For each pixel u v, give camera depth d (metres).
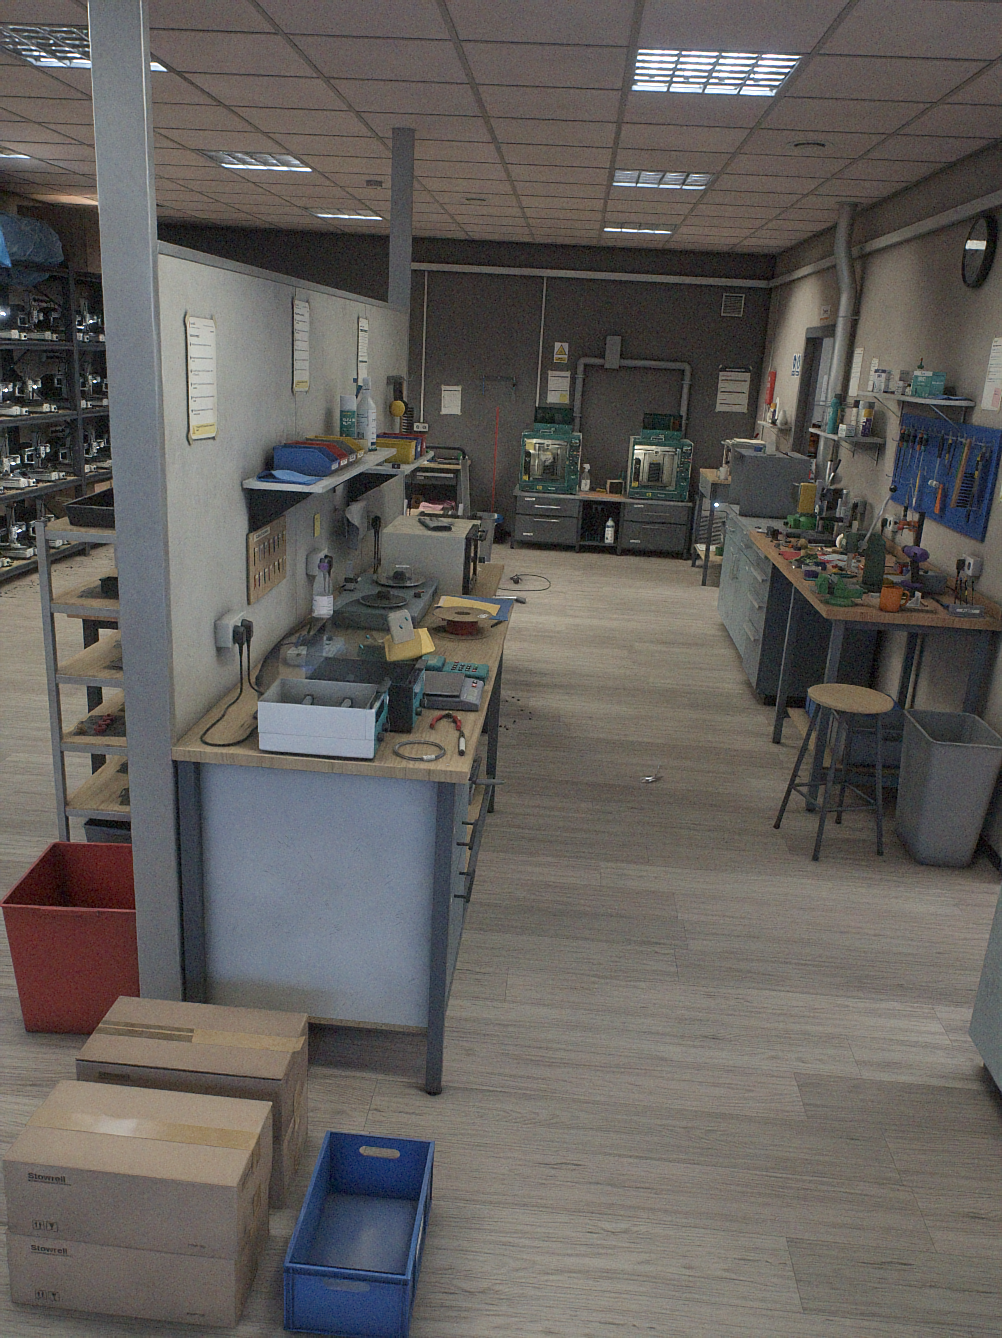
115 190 2.093
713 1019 3.053
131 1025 2.337
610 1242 2.264
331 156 5.932
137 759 2.455
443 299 10.212
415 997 2.647
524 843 4.082
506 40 3.544
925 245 5.525
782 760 5.094
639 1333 2.056
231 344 2.663
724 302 10.001
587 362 10.207
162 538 2.297
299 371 3.311
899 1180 2.484
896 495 5.646
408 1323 2.032
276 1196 2.294
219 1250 1.960
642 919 3.577
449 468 10.089
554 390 10.377
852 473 6.620
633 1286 2.160
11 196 8.425
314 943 2.625
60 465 8.761
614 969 3.275
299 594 3.545
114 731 3.173
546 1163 2.475
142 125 2.054
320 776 2.490
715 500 8.763
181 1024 2.351
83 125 5.432
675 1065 2.845
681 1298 2.138
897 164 5.275
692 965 3.321
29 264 7.540
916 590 4.470
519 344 10.278
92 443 9.091
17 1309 2.033
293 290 3.194
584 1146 2.535
